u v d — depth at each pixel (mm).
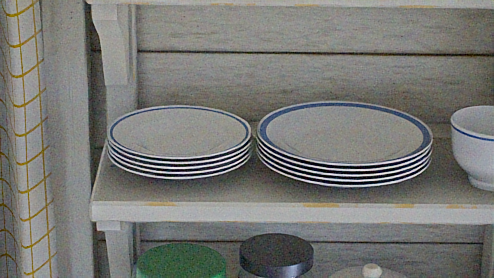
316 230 1342
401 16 1251
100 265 1354
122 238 1214
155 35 1255
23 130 1144
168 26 1251
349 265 1359
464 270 1364
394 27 1256
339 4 1045
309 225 1340
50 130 1244
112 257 1243
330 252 1353
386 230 1343
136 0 1040
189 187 1125
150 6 1243
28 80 1136
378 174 1085
